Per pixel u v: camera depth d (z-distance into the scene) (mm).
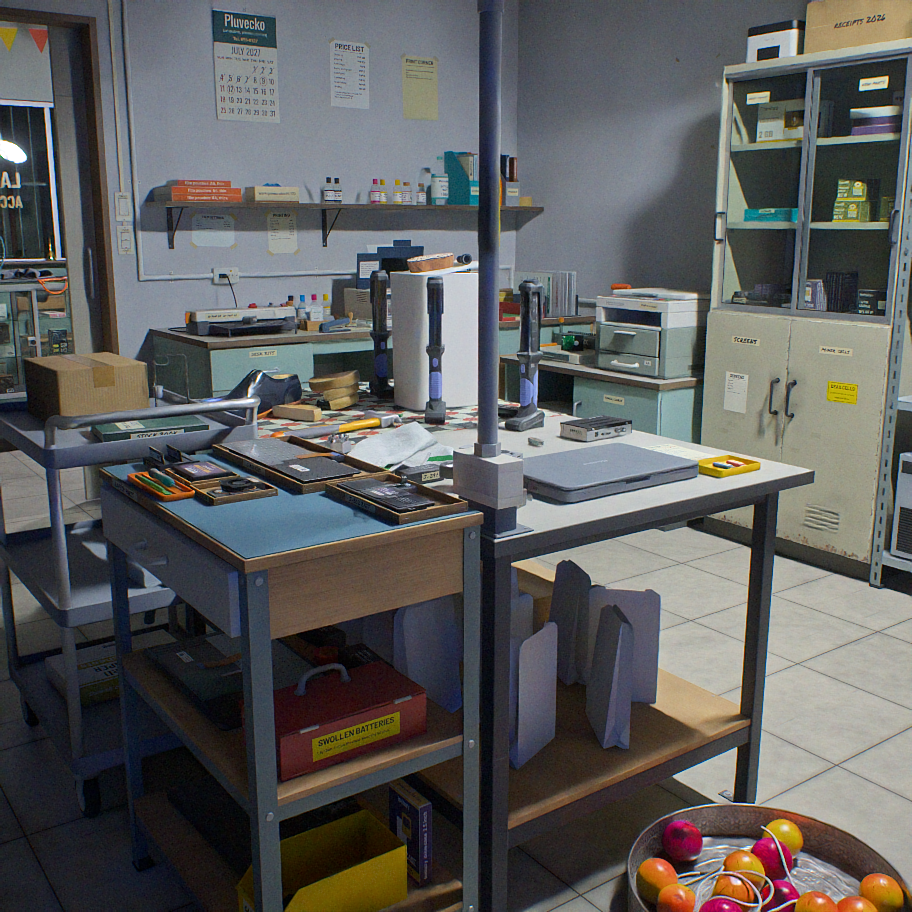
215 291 4593
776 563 3745
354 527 1443
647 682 2172
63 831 2081
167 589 2076
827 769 2322
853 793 2223
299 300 4845
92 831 2081
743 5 4154
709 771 2315
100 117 4164
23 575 2194
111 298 4321
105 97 4167
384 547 1438
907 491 3366
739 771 2156
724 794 2213
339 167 4843
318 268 4874
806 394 3609
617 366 4210
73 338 4401
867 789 2239
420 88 5022
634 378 4077
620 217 4874
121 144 4237
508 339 4816
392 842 1672
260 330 4266
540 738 1978
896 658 2920
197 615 2801
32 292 5499
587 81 4937
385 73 4896
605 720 1978
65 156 4242
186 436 2041
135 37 4193
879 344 3353
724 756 2380
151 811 1907
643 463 1915
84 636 3073
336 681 1605
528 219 5427
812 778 2284
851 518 3523
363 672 1637
